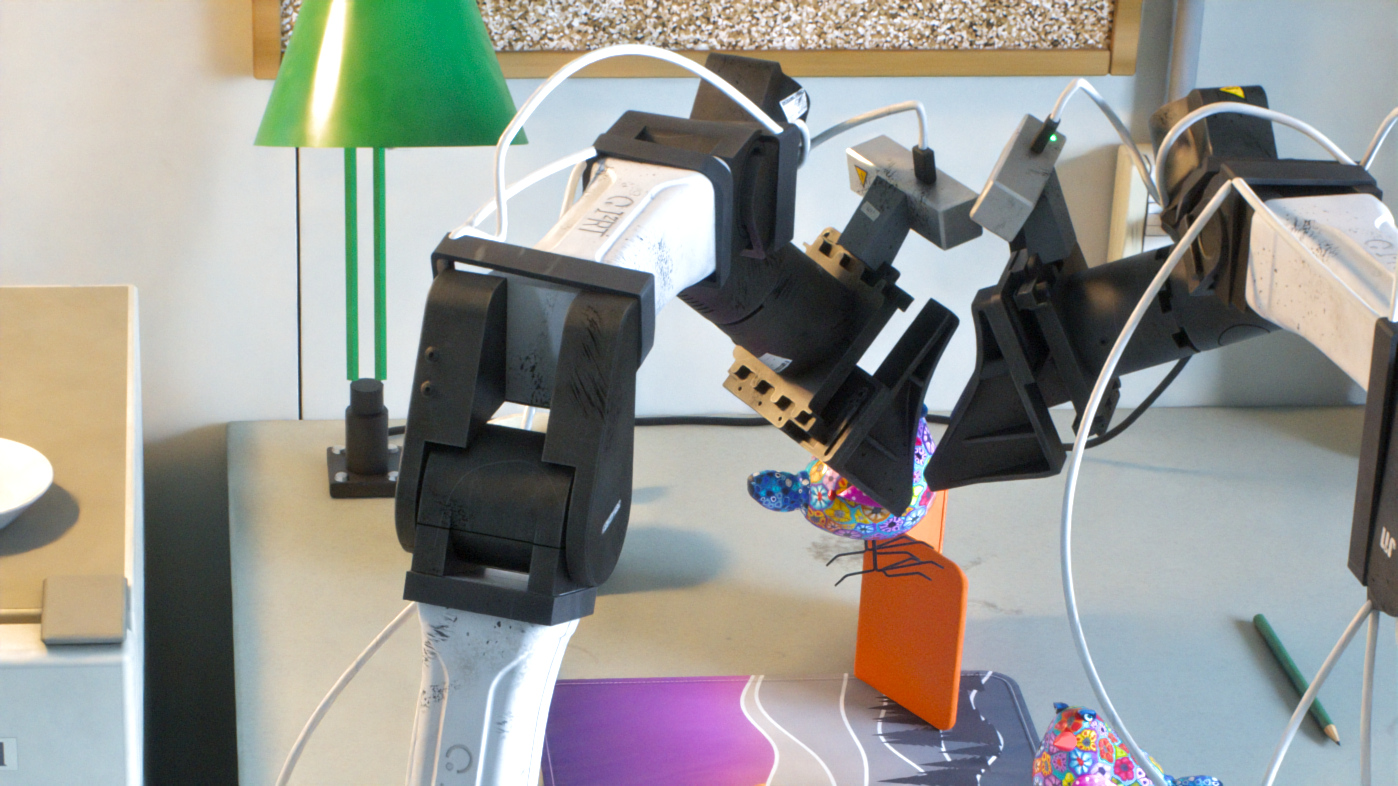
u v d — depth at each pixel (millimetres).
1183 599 2495
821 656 2413
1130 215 2626
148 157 2578
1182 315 1990
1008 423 2035
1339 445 2700
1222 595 2502
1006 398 2027
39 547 2236
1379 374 1718
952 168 2645
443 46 2104
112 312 2520
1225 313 1983
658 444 2662
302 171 2595
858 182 2068
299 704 2338
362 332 2657
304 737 1805
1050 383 2099
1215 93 1982
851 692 2373
